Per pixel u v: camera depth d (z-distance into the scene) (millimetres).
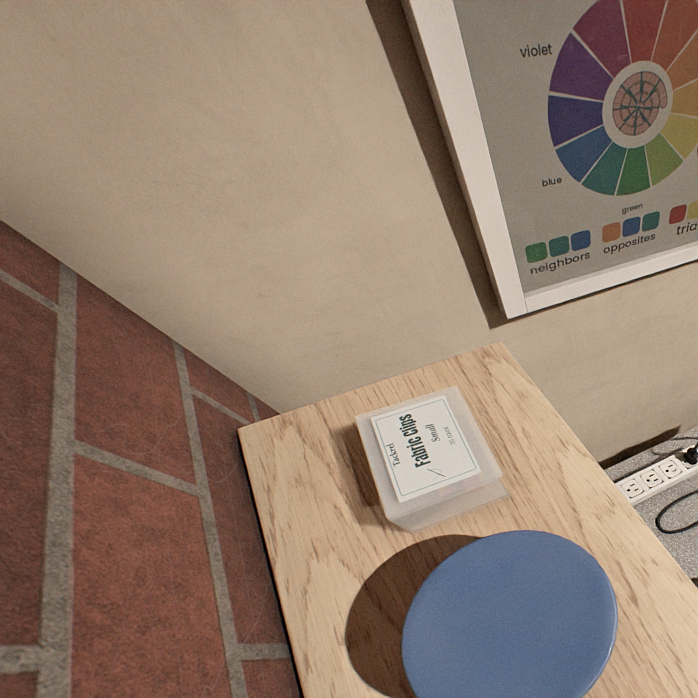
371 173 287
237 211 268
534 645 187
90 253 249
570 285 438
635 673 224
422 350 436
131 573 173
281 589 244
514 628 190
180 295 289
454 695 175
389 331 397
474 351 362
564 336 533
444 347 448
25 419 170
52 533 154
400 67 251
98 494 180
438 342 438
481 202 320
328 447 301
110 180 229
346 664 223
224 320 316
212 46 210
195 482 241
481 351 362
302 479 285
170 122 223
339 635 231
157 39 200
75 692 133
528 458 301
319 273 323
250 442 301
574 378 625
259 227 280
